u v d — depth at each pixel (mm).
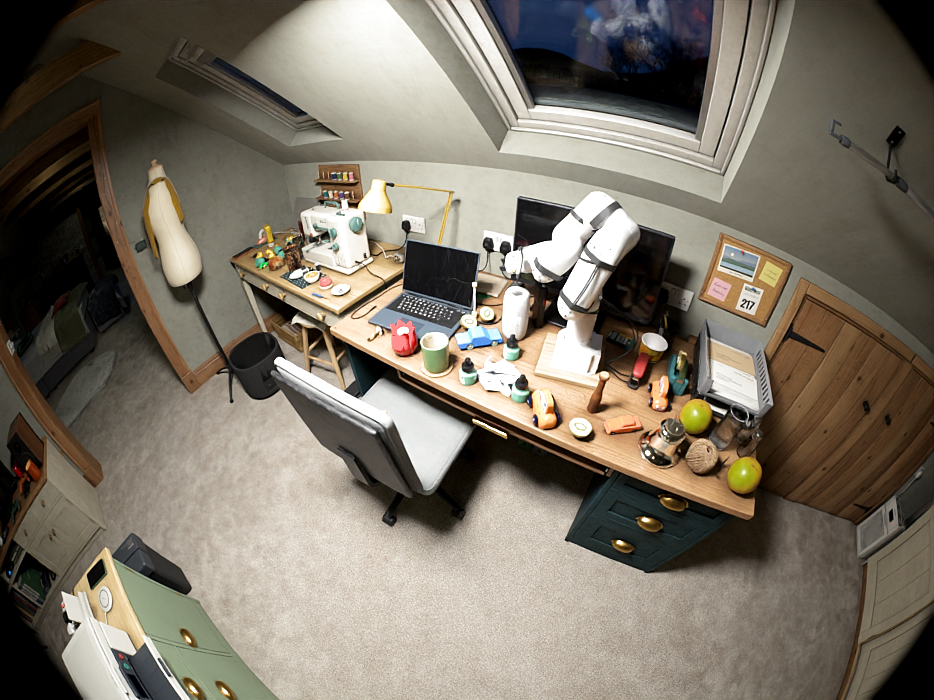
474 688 769
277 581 1031
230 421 1680
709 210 848
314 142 1407
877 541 577
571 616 990
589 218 729
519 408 904
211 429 1616
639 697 650
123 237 1075
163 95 816
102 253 4052
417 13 518
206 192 1499
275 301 2323
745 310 968
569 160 979
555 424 841
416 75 732
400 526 1310
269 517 1265
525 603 1050
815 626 550
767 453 1177
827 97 213
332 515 1322
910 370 487
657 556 976
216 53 584
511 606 1042
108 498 1041
